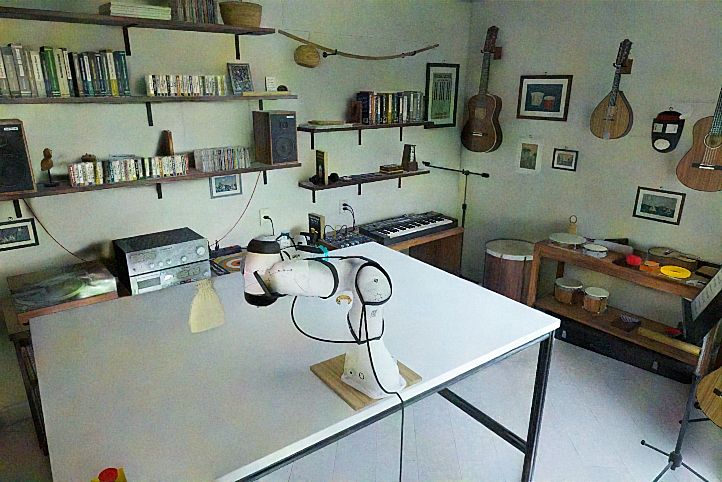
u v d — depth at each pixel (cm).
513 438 231.2
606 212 363.0
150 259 255.4
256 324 198.2
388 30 370.5
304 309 211.5
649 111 324.0
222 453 129.1
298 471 239.7
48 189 236.9
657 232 338.1
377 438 262.2
